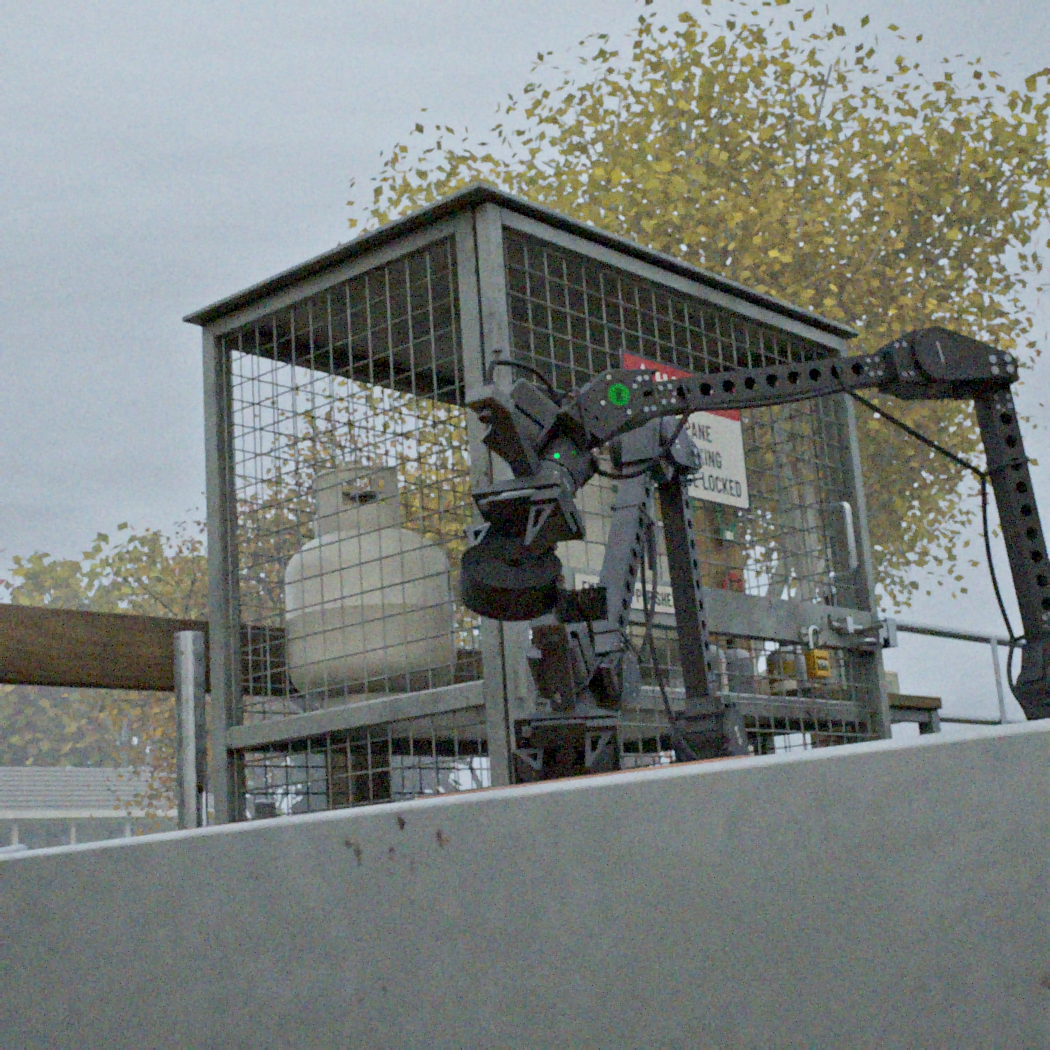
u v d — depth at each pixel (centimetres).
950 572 2981.2
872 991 37.8
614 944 42.9
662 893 42.1
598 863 43.6
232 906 53.4
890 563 2674.3
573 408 168.8
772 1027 39.5
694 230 2006.9
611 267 291.2
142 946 56.3
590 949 43.4
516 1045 44.7
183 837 55.6
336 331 325.2
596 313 325.5
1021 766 36.1
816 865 39.2
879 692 330.3
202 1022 53.7
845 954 38.4
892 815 38.0
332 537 297.4
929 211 2225.2
